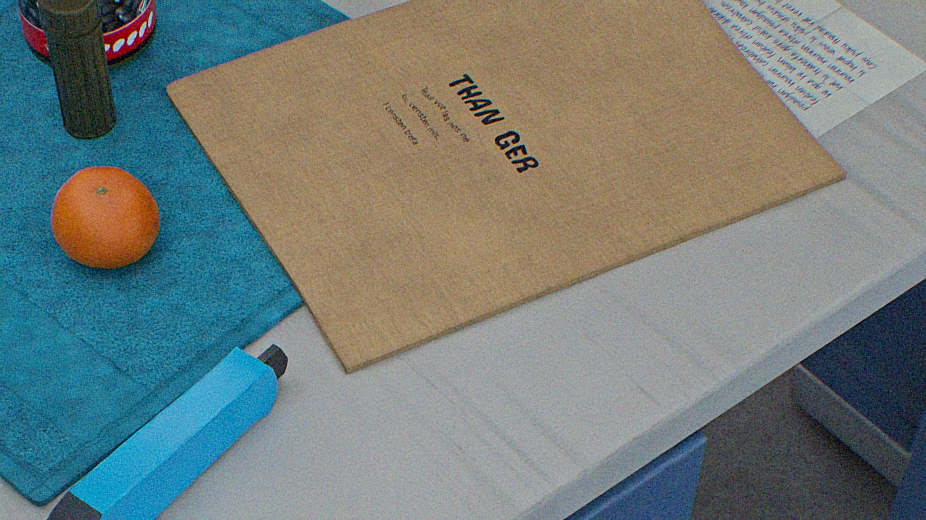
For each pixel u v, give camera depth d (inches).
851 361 49.92
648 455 34.69
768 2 40.60
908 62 39.32
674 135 38.13
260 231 36.79
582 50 39.71
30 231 37.27
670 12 39.68
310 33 40.41
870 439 73.16
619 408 34.32
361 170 37.64
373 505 33.27
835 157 37.82
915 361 47.78
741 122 38.25
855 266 36.10
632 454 34.22
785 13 40.37
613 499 34.76
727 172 37.46
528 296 35.75
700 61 39.18
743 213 36.80
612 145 38.01
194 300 36.03
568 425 34.14
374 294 35.81
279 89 39.15
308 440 34.18
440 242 36.53
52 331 35.71
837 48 39.66
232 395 33.25
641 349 35.12
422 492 33.39
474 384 34.79
